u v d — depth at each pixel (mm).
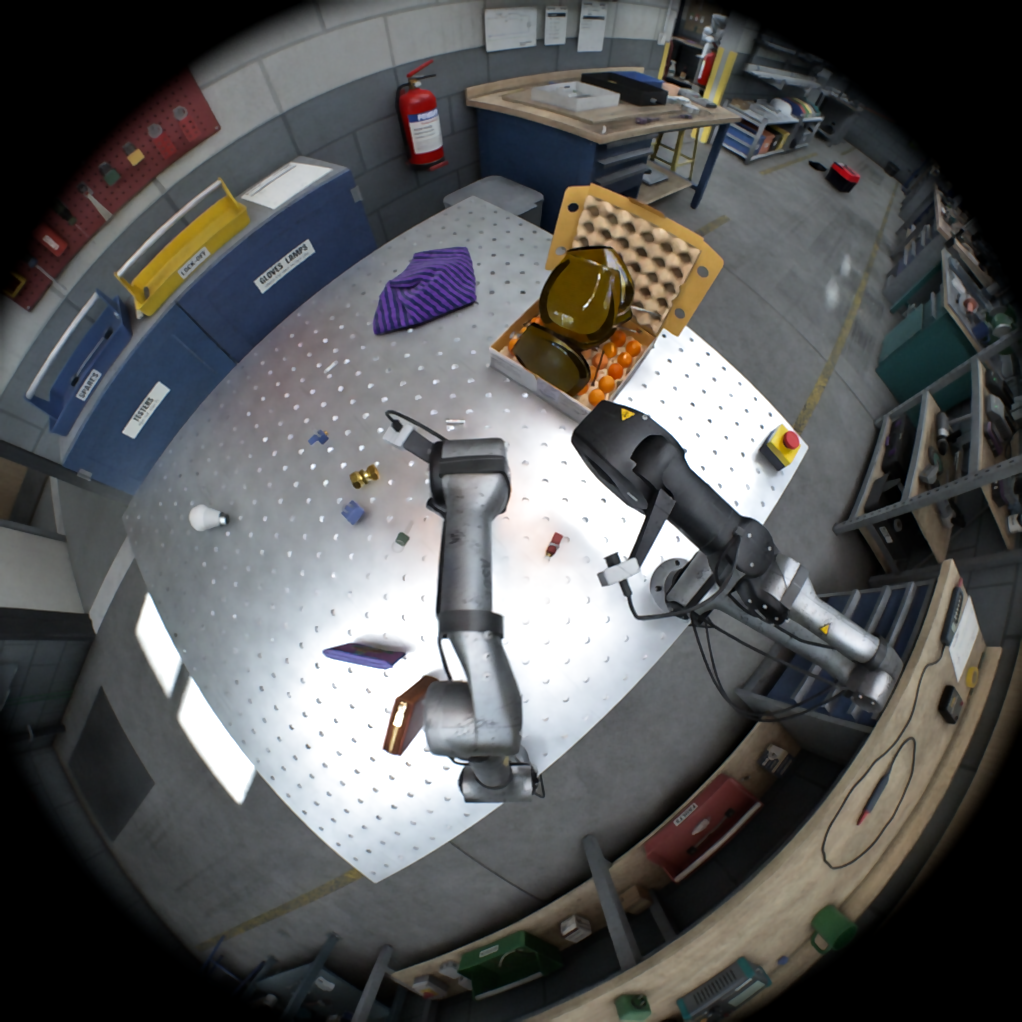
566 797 1243
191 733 1267
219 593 712
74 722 1200
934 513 933
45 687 1002
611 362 765
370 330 833
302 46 415
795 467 753
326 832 601
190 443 789
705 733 1278
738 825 852
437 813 620
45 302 421
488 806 624
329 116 721
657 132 999
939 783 392
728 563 408
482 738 272
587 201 570
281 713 661
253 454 775
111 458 756
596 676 677
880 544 1191
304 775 632
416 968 842
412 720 504
